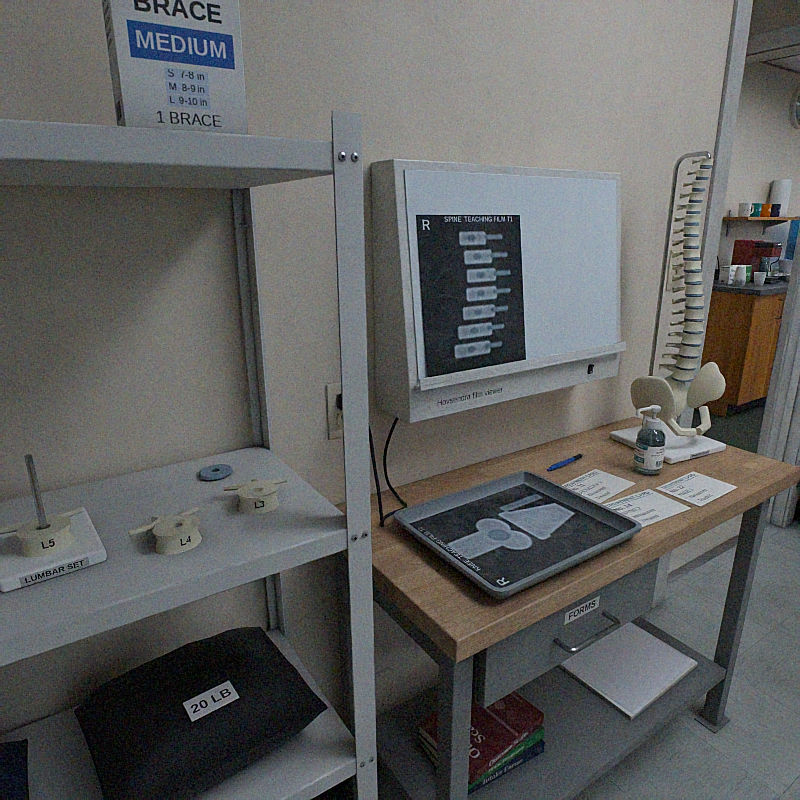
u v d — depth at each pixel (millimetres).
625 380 1637
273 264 989
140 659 1032
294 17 907
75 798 810
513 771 1228
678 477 1288
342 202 636
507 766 1218
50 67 754
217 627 1104
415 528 1067
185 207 889
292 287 1018
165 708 811
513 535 1040
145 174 622
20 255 787
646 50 1359
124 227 850
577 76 1261
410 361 1053
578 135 1306
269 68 906
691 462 1367
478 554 981
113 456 921
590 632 1032
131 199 846
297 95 940
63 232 809
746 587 1429
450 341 1088
